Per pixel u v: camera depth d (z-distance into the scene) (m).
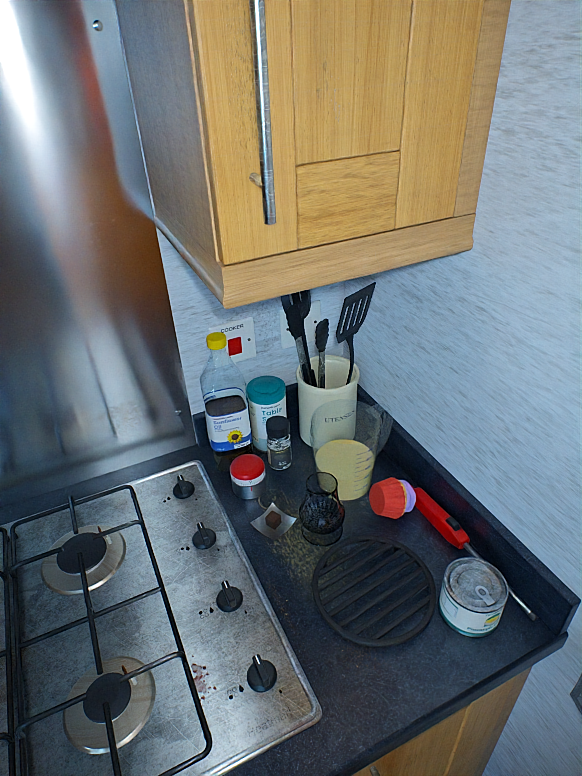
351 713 0.642
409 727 0.628
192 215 0.591
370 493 0.885
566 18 0.485
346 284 1.011
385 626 0.713
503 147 0.589
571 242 0.545
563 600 0.679
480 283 0.682
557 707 0.783
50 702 0.658
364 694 0.659
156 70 0.558
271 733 0.620
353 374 1.000
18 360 0.813
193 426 1.030
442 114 0.556
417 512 0.894
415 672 0.679
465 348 0.745
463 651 0.699
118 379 0.905
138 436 0.985
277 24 0.444
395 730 0.625
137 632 0.729
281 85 0.471
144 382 0.931
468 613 0.688
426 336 0.822
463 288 0.714
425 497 0.884
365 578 0.778
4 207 0.699
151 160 0.708
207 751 0.595
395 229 0.617
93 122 0.693
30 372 0.831
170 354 0.924
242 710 0.642
